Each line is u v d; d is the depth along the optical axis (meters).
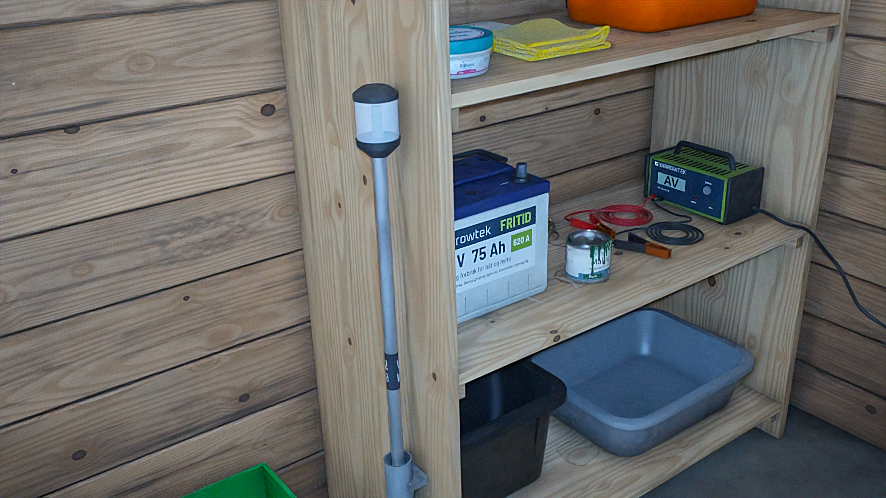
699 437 1.743
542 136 1.745
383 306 1.196
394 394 1.250
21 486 1.310
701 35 1.368
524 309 1.392
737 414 1.811
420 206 1.137
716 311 1.923
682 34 1.381
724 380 1.731
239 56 1.309
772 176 1.717
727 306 1.894
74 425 1.331
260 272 1.448
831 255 1.805
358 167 1.245
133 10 1.197
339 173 1.297
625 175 1.939
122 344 1.339
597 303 1.404
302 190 1.418
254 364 1.495
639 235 1.655
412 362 1.268
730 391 1.810
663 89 1.879
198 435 1.477
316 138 1.328
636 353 2.030
